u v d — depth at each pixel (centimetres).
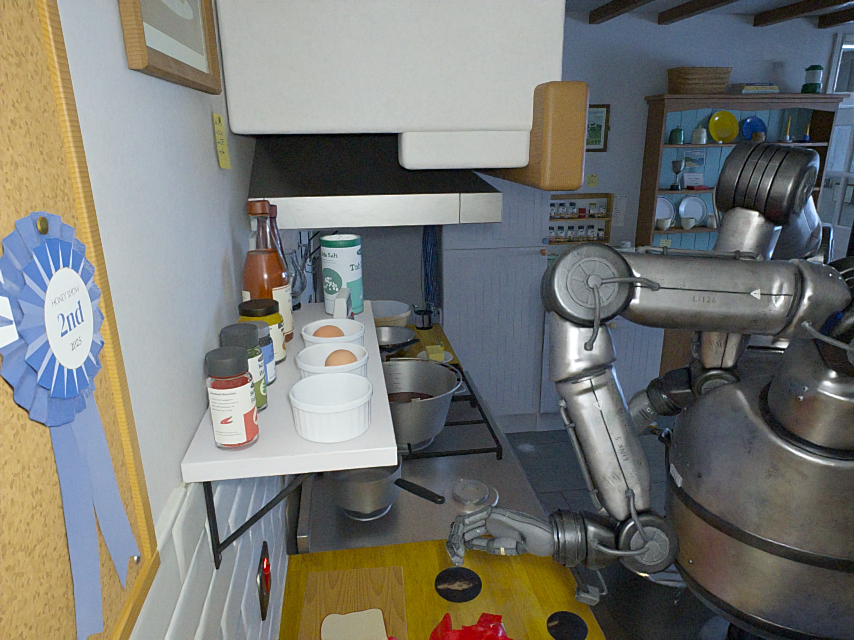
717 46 366.0
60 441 31.6
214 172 81.7
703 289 65.9
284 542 126.8
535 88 96.3
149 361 51.4
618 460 66.4
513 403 357.0
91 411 35.2
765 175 70.1
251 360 65.2
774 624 83.3
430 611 114.4
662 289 66.1
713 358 85.1
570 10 344.4
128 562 40.7
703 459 86.1
